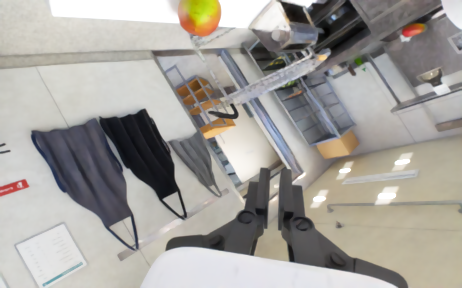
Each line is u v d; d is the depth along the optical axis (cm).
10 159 110.3
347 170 229.9
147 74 176.6
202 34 47.6
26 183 110.2
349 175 214.6
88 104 142.4
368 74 225.2
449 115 192.3
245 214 11.4
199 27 43.5
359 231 123.4
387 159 211.6
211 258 8.2
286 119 260.4
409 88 205.4
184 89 307.0
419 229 104.3
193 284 7.4
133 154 140.7
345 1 169.1
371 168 207.3
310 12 224.5
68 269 106.3
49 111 128.4
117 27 144.3
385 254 98.7
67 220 113.9
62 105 133.5
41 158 117.8
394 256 95.3
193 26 43.7
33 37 122.6
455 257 81.5
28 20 111.1
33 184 111.8
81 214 118.2
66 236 110.8
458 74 177.6
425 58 186.7
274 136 247.3
